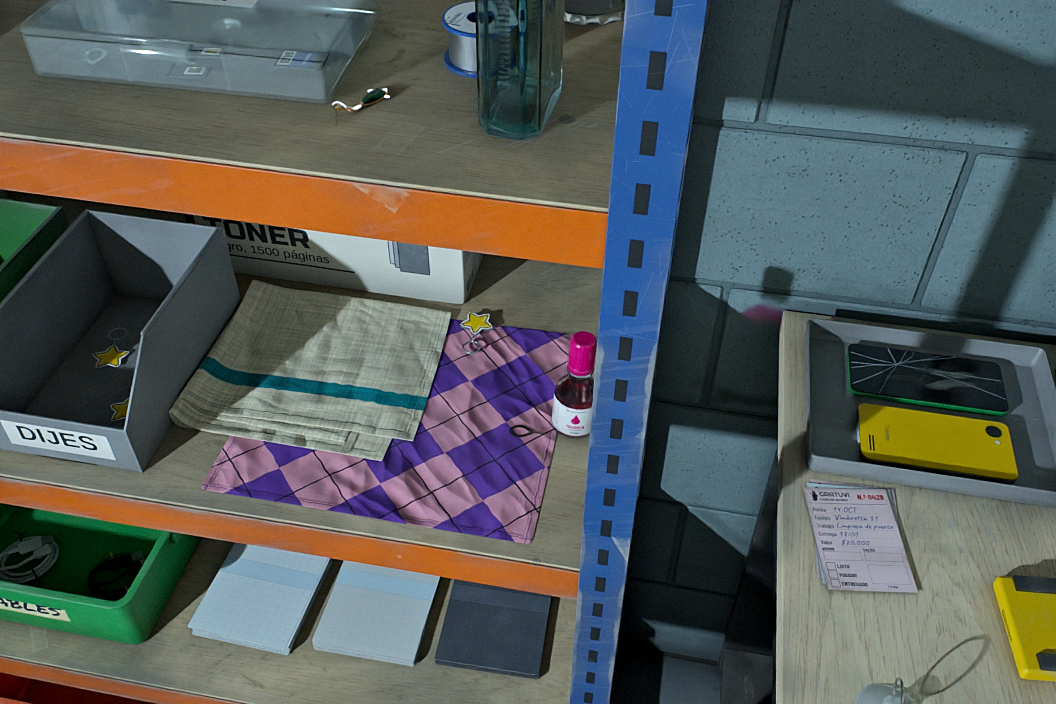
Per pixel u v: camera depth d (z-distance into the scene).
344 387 0.939
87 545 1.234
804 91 0.925
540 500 0.848
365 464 0.875
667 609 1.556
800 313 1.095
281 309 1.020
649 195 0.535
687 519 1.393
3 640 1.141
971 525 0.886
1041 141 0.916
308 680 1.110
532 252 0.580
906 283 1.050
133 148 0.588
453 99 0.638
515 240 0.577
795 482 0.918
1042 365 1.016
